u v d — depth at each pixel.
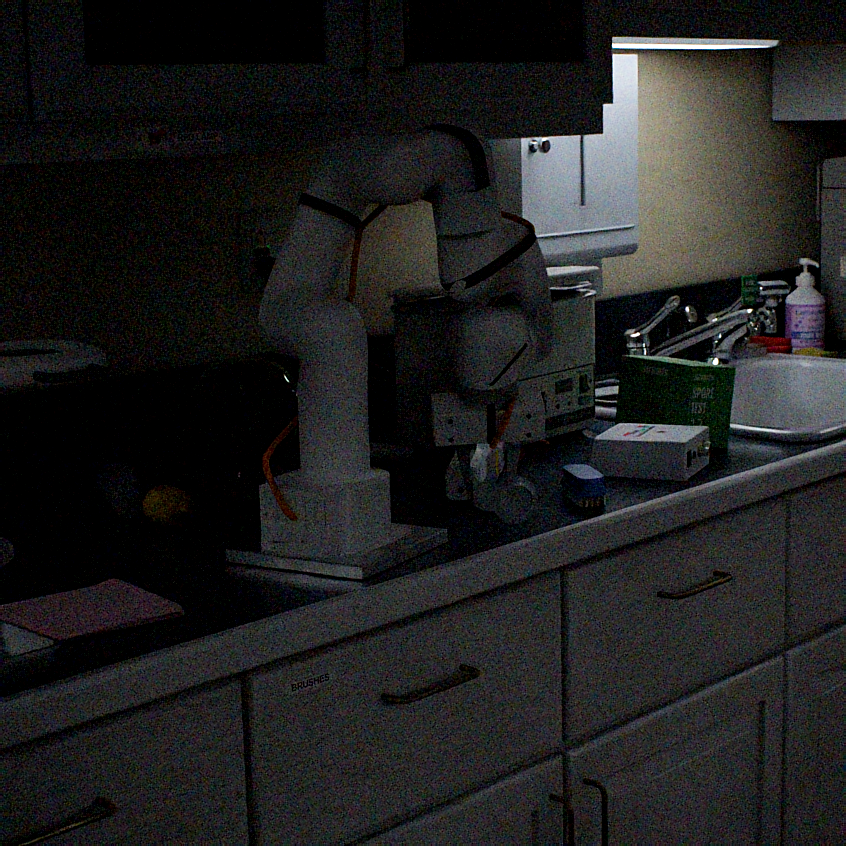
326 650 1.853
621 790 2.276
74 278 2.320
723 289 3.403
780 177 3.547
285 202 2.578
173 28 2.093
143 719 1.675
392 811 1.948
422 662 1.959
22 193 2.247
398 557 1.970
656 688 2.301
